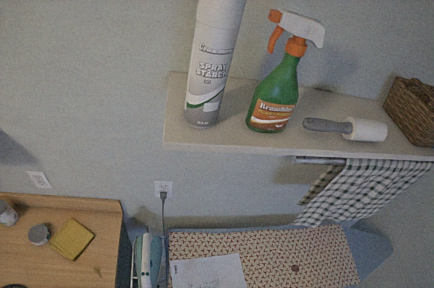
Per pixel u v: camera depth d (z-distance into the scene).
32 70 0.495
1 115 0.575
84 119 0.633
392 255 1.194
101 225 0.954
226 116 0.475
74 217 0.947
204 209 1.094
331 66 0.586
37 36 0.439
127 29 0.466
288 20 0.307
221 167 0.865
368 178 0.616
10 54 0.455
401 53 0.561
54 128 0.641
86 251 0.865
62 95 0.563
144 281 0.753
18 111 0.576
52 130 0.646
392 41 0.533
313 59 0.567
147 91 0.594
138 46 0.500
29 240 0.831
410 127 0.553
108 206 0.967
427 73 0.617
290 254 1.038
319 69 0.591
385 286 1.203
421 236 1.033
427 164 0.620
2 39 0.426
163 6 0.440
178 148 0.414
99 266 0.839
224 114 0.478
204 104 0.397
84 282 0.784
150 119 0.665
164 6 0.441
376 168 0.577
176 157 0.799
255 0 0.449
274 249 1.045
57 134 0.660
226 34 0.310
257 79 0.602
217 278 0.915
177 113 0.455
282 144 0.450
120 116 0.643
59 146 0.699
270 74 0.392
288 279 0.955
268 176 0.942
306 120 0.461
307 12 0.474
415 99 0.527
